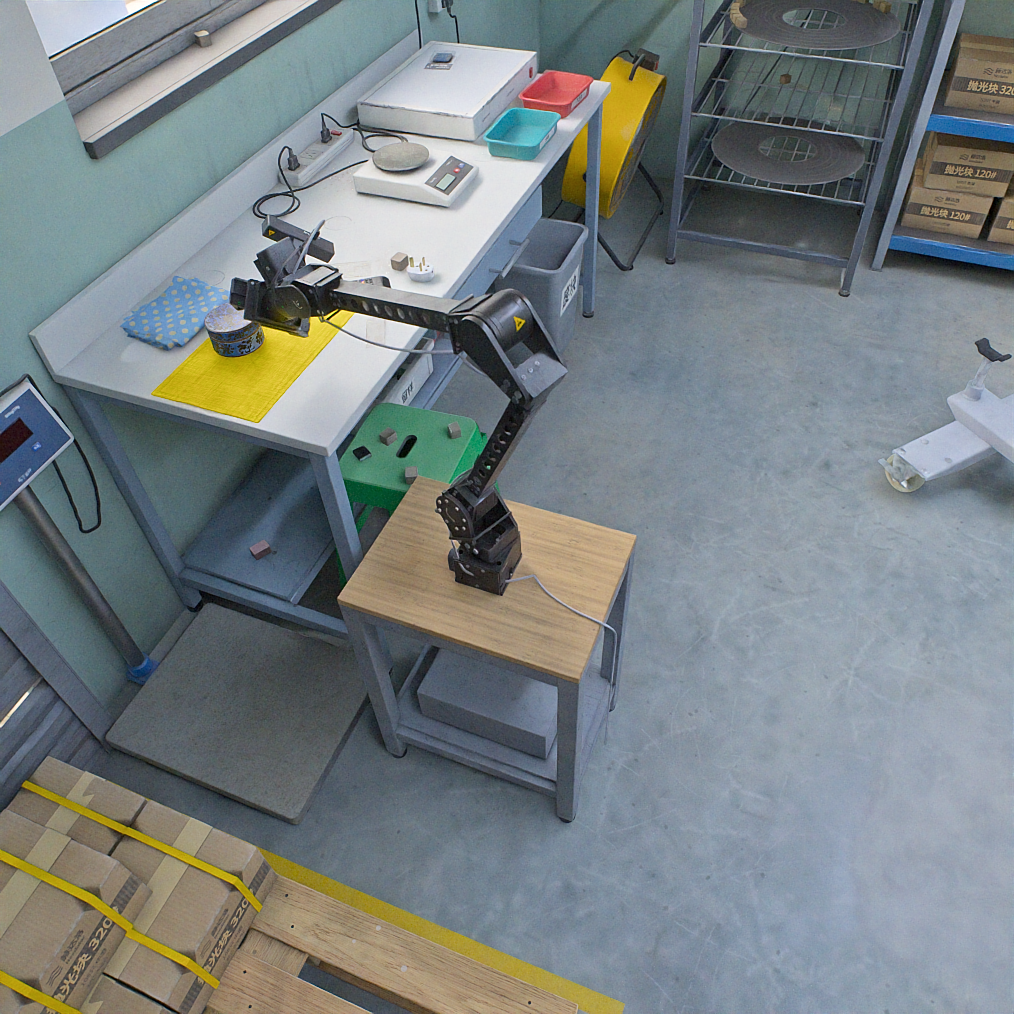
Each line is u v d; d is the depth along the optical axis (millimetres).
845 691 1960
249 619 2025
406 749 1891
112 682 1990
